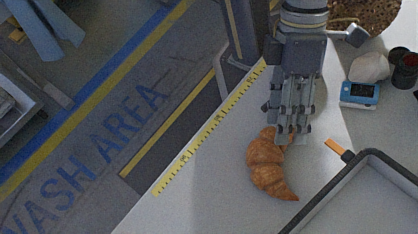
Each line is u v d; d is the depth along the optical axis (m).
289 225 0.626
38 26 1.703
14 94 1.918
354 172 0.675
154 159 1.807
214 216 0.721
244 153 0.761
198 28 2.092
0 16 1.744
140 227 0.739
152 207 0.751
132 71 2.056
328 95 0.779
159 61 2.050
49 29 1.806
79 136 1.947
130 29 2.182
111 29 2.209
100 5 2.304
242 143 0.771
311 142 0.745
